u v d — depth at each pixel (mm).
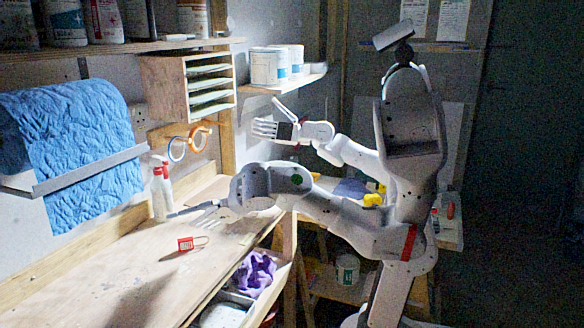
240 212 891
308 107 2446
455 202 1675
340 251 2624
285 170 859
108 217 1107
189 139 1224
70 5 757
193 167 1473
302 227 2139
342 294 1853
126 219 1148
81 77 960
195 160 1480
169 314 835
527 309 2093
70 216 756
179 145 1374
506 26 2919
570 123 2969
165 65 1105
